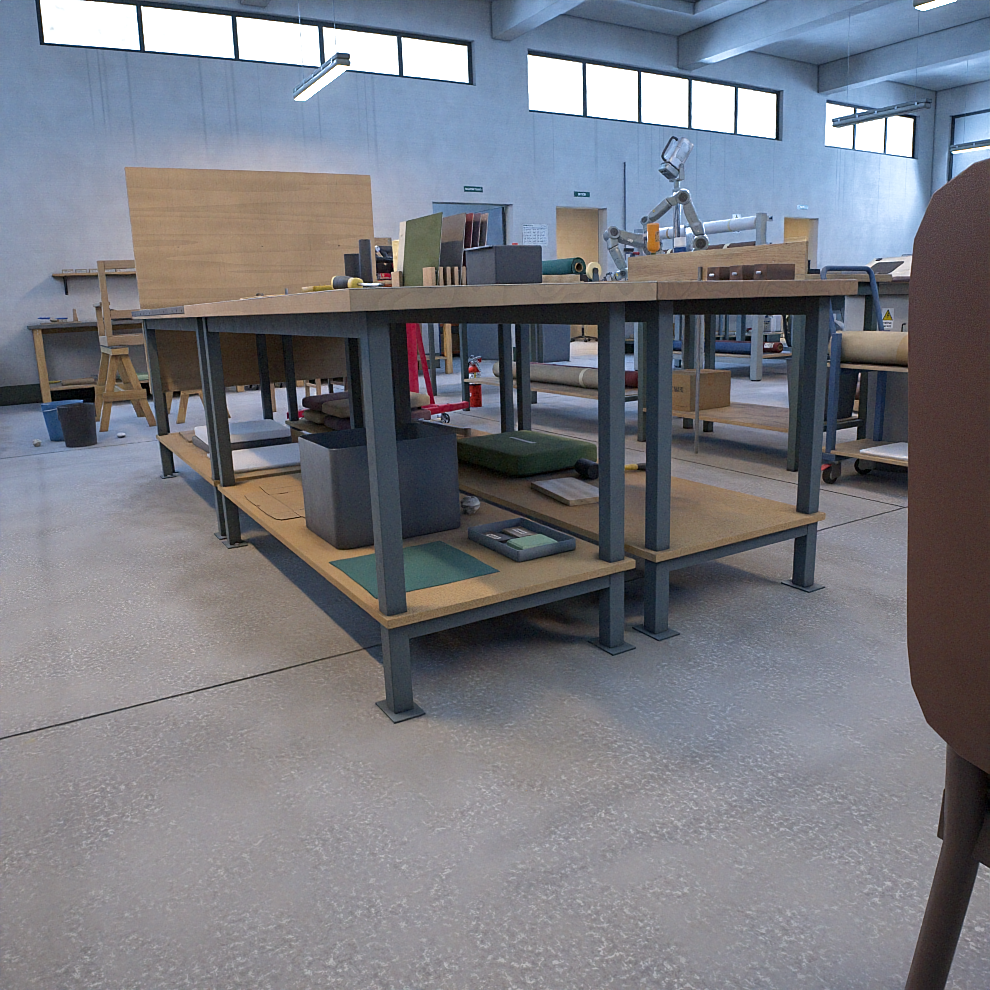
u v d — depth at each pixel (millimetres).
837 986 940
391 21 9369
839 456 3422
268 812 1330
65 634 2109
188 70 8367
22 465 4640
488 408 6342
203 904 1118
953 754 620
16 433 6007
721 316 12083
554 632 2027
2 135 7624
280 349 4406
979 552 534
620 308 1737
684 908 1083
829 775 1372
